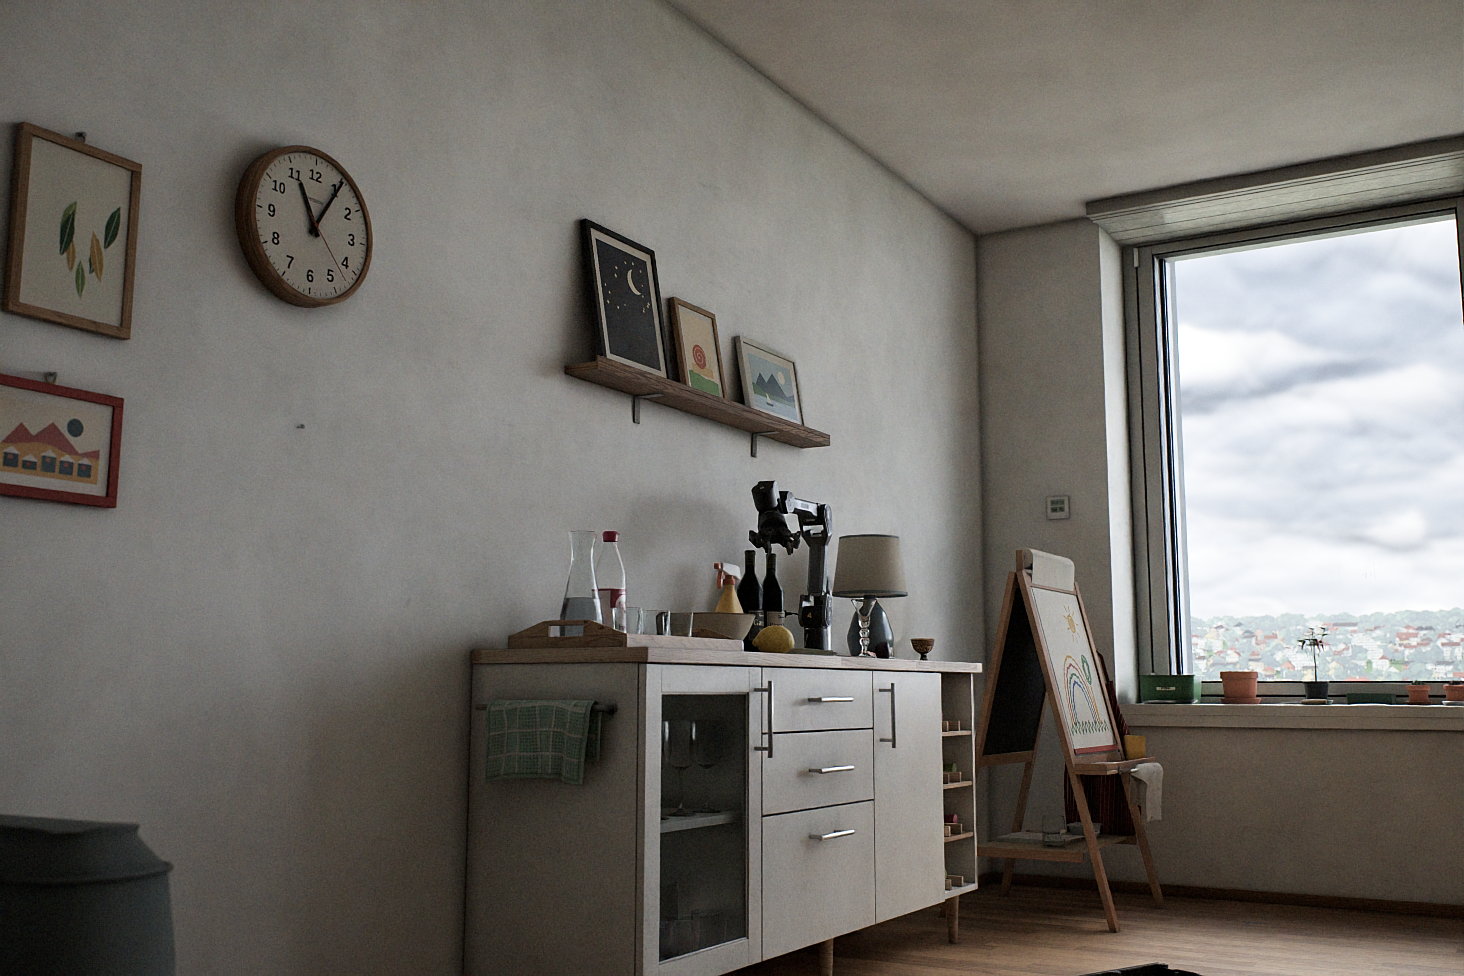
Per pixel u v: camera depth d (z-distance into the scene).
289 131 2.650
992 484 5.656
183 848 2.337
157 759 2.307
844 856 3.419
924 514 5.148
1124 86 4.382
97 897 1.229
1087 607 5.394
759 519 3.600
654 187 3.732
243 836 2.443
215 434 2.454
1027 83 4.362
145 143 2.373
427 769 2.843
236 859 2.427
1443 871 4.668
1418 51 4.138
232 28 2.550
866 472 4.744
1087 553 5.420
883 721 3.666
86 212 2.252
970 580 5.496
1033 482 5.568
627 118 3.644
